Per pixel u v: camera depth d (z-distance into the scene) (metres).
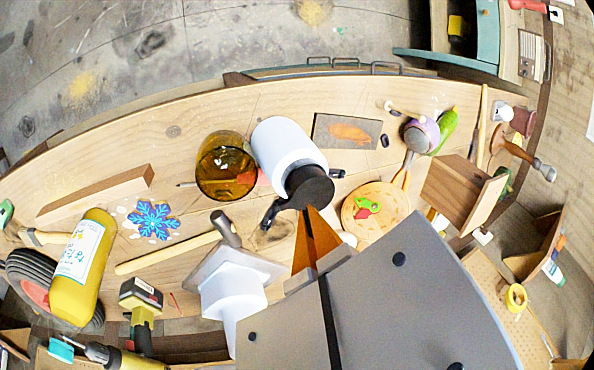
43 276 0.251
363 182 0.444
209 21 0.807
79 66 0.665
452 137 0.465
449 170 0.428
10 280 0.196
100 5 0.539
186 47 0.844
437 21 0.734
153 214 0.333
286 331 0.093
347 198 0.439
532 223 0.601
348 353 0.065
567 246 0.363
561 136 0.394
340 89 0.322
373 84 0.331
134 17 0.662
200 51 0.878
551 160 0.487
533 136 0.584
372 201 0.405
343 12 0.929
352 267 0.093
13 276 0.197
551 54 0.292
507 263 0.499
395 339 0.056
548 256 0.287
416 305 0.060
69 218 0.285
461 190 0.397
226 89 0.279
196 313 0.552
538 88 0.464
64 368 0.244
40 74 0.552
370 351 0.060
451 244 0.674
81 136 0.233
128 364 0.231
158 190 0.324
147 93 0.898
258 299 0.412
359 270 0.089
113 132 0.252
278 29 0.919
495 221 0.703
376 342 0.061
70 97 0.723
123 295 0.370
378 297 0.074
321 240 0.136
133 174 0.271
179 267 0.429
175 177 0.322
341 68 0.611
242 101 0.293
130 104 0.747
